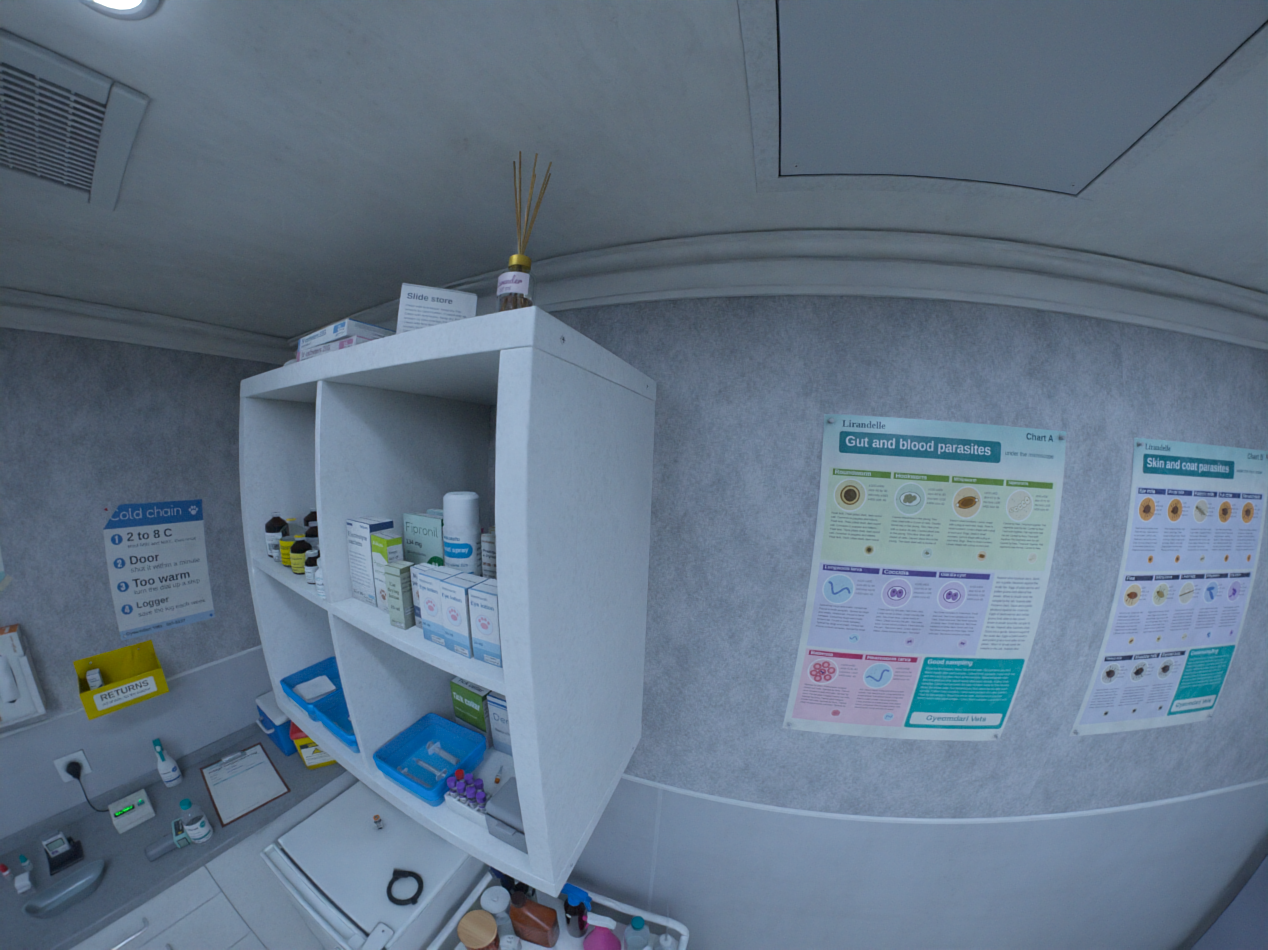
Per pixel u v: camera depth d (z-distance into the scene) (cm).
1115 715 38.8
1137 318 36.6
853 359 56.3
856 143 30.8
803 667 60.5
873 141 29.9
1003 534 48.7
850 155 32.9
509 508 32.0
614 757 55.7
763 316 60.6
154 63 11.1
